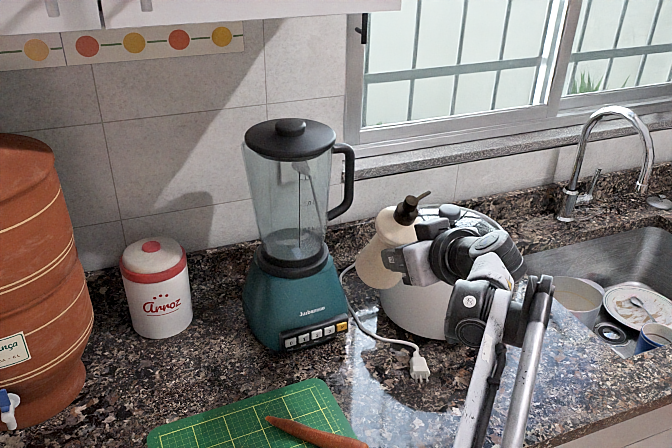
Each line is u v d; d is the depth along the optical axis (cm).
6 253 75.5
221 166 116.9
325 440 88.7
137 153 109.3
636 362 107.8
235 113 112.7
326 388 100.5
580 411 97.7
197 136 112.1
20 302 79.5
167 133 109.6
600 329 145.8
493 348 51.2
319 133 96.6
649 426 112.6
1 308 78.1
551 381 103.3
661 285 157.4
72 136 103.5
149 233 118.1
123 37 98.7
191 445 90.0
